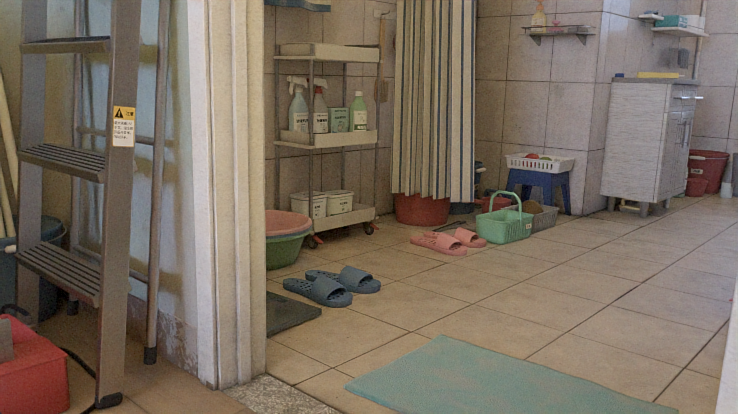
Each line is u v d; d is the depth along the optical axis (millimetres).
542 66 3185
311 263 2246
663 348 1602
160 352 1478
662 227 2966
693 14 3983
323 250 2417
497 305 1876
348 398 1309
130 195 1202
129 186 1197
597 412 1270
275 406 1270
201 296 1303
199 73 1196
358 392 1319
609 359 1529
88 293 1224
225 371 1326
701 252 2540
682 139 3135
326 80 2641
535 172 3012
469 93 2502
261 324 1381
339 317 1749
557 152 3193
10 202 1792
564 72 3110
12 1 1715
